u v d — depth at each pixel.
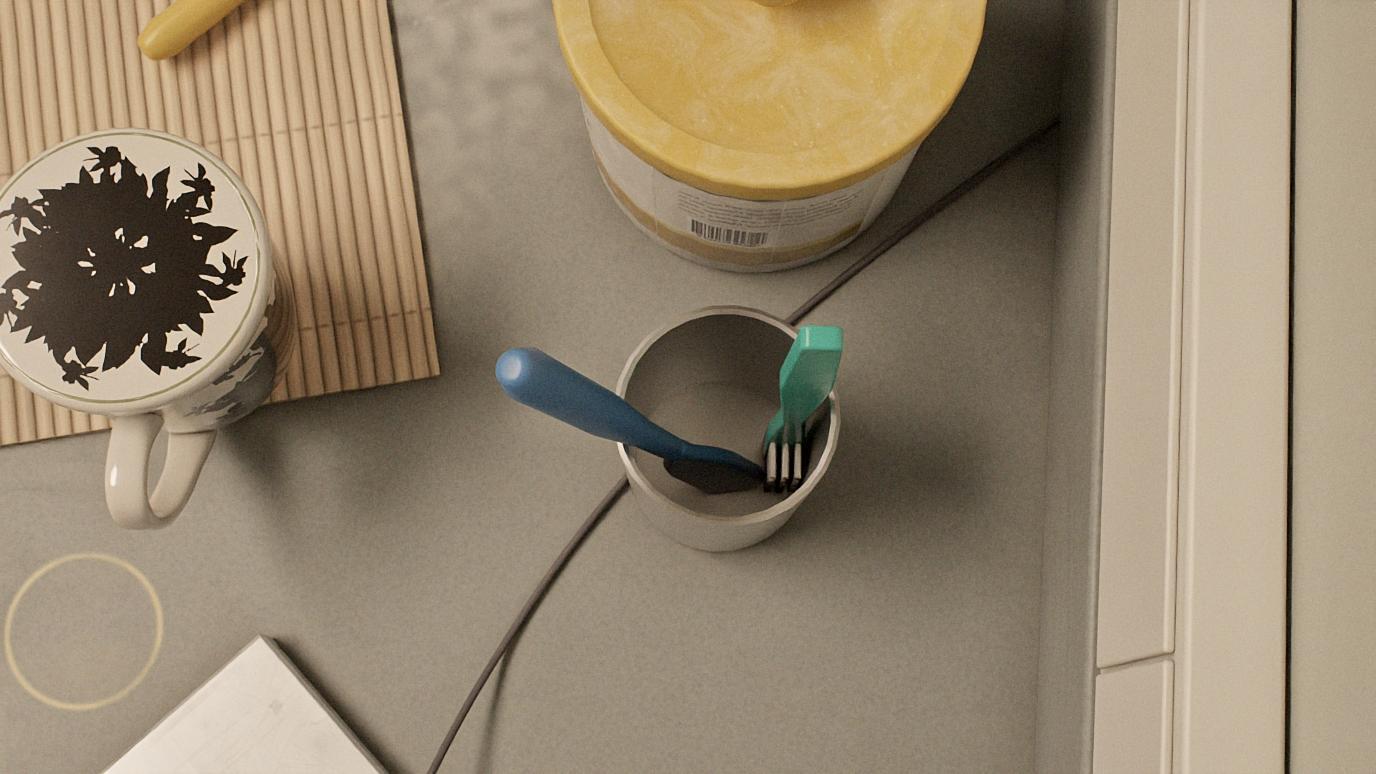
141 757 0.605
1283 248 0.449
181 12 0.655
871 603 0.634
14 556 0.632
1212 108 0.457
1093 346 0.584
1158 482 0.452
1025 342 0.657
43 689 0.622
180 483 0.592
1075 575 0.581
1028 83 0.680
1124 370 0.498
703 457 0.583
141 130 0.548
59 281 0.536
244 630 0.628
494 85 0.675
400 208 0.659
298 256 0.654
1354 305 0.408
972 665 0.630
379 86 0.670
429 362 0.646
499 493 0.640
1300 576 0.428
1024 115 0.677
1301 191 0.451
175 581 0.631
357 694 0.624
